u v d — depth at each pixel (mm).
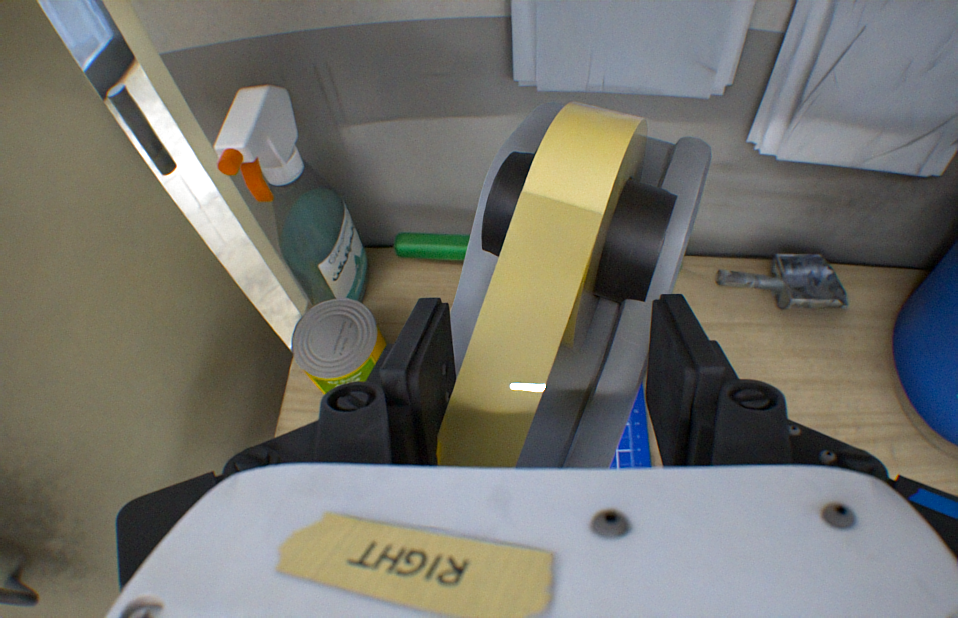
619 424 140
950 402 412
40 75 315
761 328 529
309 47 399
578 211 116
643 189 133
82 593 415
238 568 52
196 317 564
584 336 154
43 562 371
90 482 427
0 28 271
